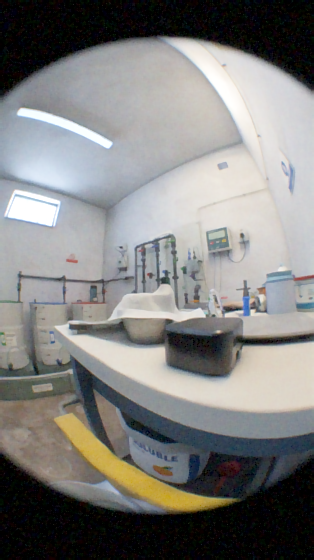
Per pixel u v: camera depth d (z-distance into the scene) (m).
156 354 0.189
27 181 1.237
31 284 1.410
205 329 0.130
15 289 1.223
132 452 0.265
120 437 0.529
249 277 1.037
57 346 1.179
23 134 0.523
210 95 0.533
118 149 1.225
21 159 0.835
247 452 0.076
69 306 1.806
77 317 1.550
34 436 0.251
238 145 1.061
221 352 0.115
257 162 0.895
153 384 0.112
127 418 0.367
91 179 1.640
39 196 1.491
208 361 0.119
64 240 1.835
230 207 1.157
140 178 1.770
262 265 0.976
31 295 1.394
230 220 1.157
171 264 1.496
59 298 1.706
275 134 0.275
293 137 0.174
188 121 0.888
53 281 1.665
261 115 0.256
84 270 2.065
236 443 0.095
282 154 0.329
